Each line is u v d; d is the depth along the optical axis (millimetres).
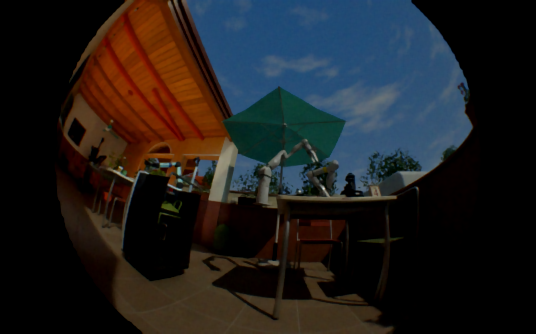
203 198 2746
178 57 1545
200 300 521
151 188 771
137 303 202
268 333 318
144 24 858
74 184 1050
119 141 3788
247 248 2142
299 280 1106
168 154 3424
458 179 326
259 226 2308
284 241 681
